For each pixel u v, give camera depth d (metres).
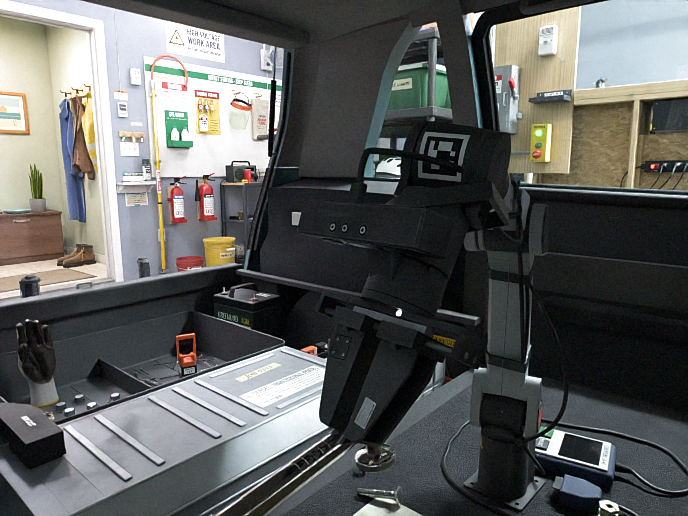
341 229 0.344
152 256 4.553
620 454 0.839
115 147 4.198
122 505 0.672
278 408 0.916
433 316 0.364
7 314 1.335
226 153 5.005
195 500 0.727
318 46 1.552
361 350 0.371
